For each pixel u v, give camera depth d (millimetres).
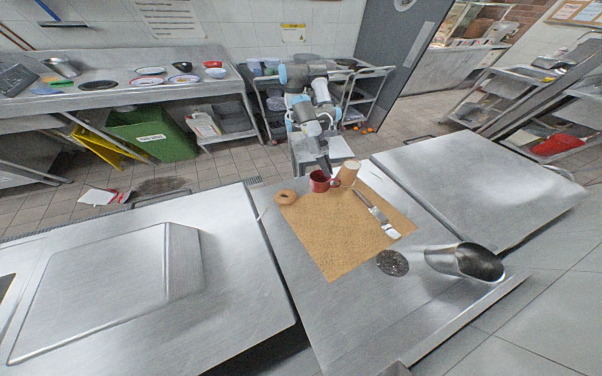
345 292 416
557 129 1823
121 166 1706
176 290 309
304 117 472
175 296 301
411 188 618
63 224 1282
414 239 515
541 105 1724
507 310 332
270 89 1703
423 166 699
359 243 497
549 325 270
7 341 324
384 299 411
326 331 367
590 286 310
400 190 642
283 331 672
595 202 684
